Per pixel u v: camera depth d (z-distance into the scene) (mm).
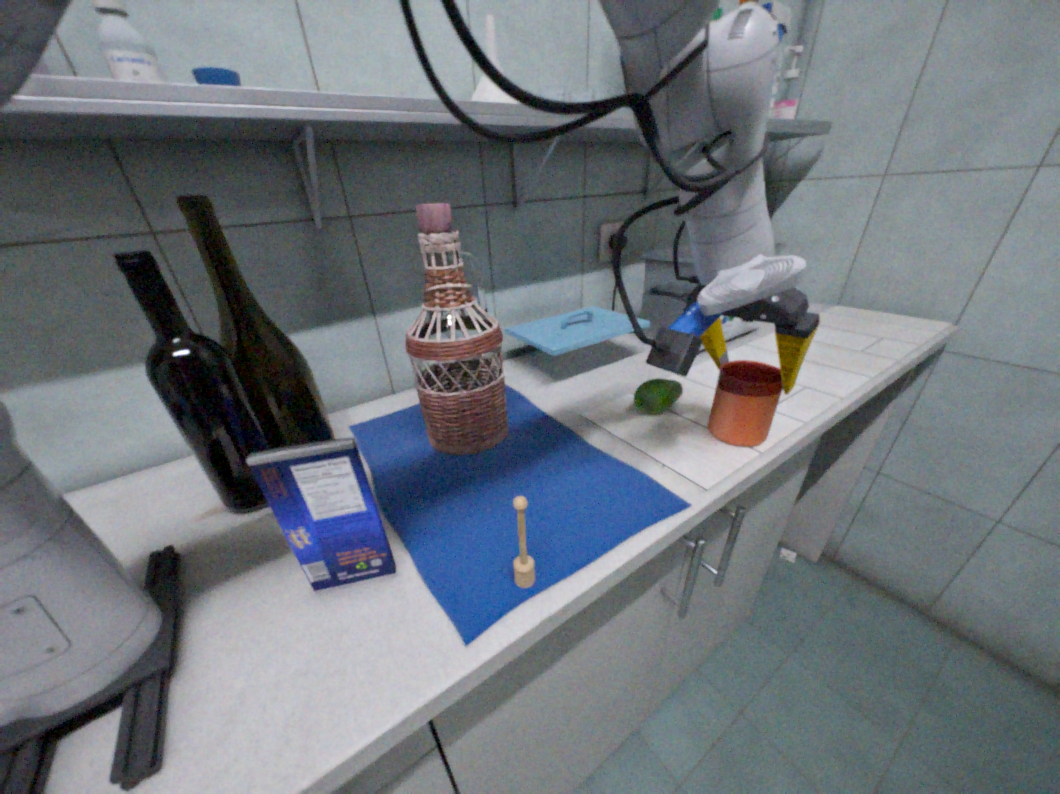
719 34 268
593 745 724
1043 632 984
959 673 1044
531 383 770
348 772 275
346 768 272
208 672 323
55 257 461
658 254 824
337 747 273
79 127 380
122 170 463
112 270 491
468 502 480
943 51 829
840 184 1037
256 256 566
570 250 871
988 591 1048
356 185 600
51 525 259
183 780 262
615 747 820
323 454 308
